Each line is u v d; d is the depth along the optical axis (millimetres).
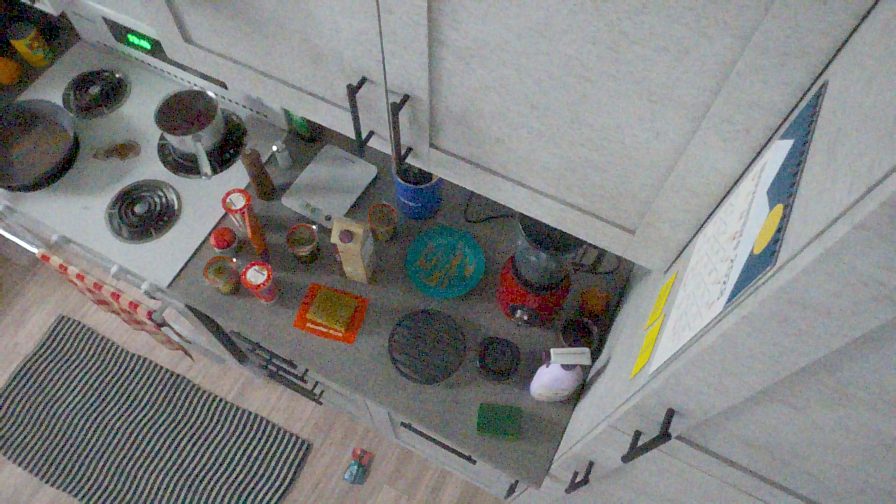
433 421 1347
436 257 1524
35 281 2466
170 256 1513
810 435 617
